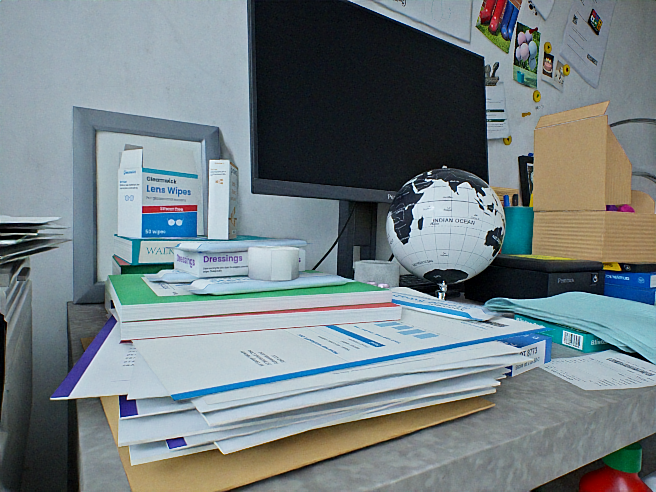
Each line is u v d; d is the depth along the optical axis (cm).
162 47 71.2
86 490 20.7
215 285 31.9
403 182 77.3
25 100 62.4
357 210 82.1
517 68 116.0
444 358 26.9
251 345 27.8
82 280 62.3
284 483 21.8
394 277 59.9
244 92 78.7
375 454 24.8
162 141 70.7
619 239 73.8
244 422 20.4
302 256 41.8
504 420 29.8
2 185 61.6
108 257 64.8
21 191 62.8
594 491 47.8
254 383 21.5
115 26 67.5
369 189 72.4
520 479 27.9
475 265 60.0
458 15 103.7
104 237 64.9
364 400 23.4
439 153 83.3
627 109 146.2
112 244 65.3
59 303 66.1
